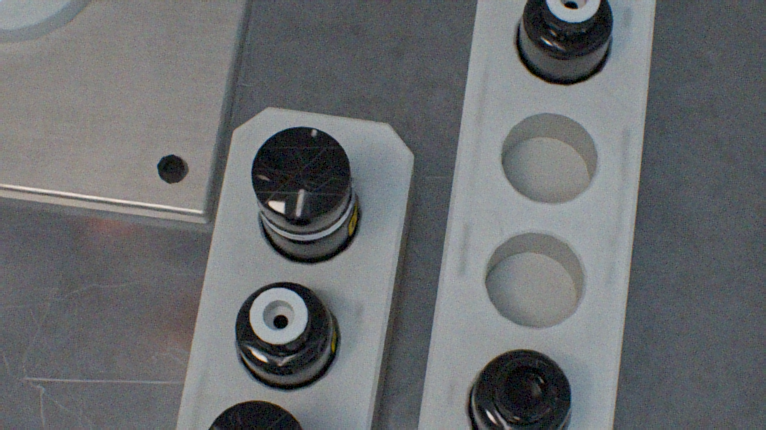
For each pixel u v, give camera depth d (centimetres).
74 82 55.0
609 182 49.5
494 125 50.2
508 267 51.4
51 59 55.3
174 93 54.8
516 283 51.2
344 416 47.6
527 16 49.0
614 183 49.5
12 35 54.9
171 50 55.3
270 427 42.7
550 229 49.1
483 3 51.4
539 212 49.3
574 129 51.0
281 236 47.2
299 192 44.9
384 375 52.0
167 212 53.8
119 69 55.1
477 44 51.0
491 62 50.8
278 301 45.2
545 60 49.3
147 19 55.7
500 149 50.0
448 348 48.1
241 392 47.8
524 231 49.2
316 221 45.2
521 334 48.2
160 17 55.7
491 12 51.3
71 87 55.0
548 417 45.2
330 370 48.0
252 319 44.8
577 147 52.1
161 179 53.9
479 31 51.1
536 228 49.1
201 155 54.1
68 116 54.7
